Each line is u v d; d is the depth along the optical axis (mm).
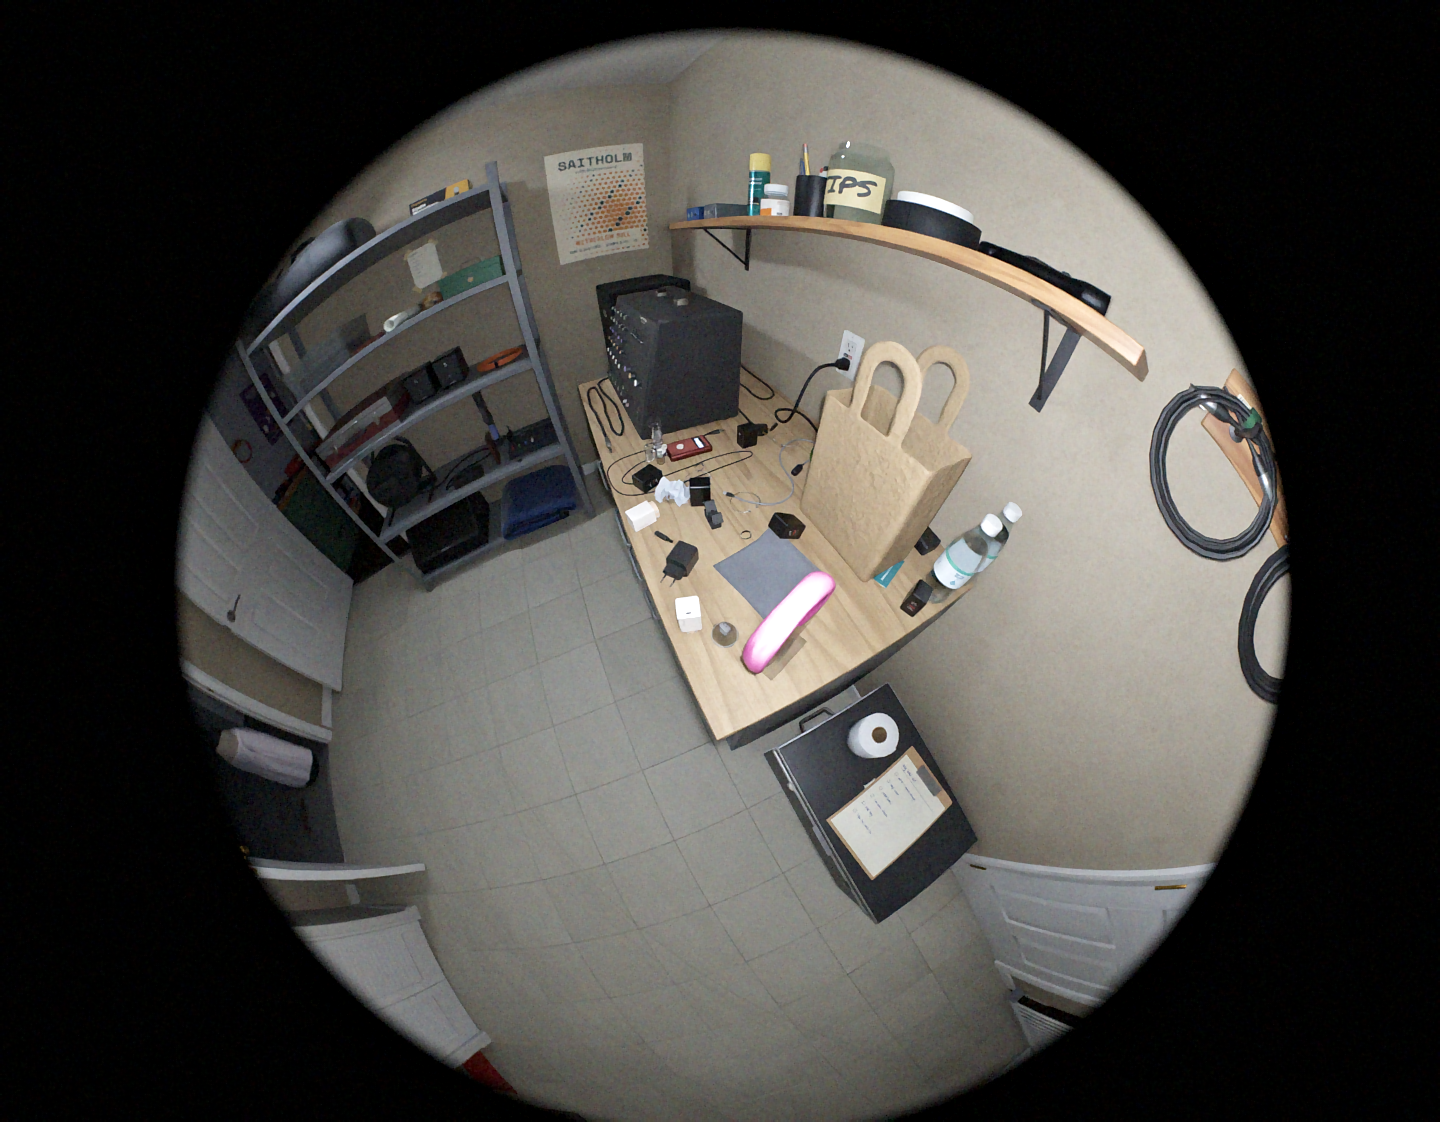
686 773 1144
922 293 391
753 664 364
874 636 513
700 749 1196
